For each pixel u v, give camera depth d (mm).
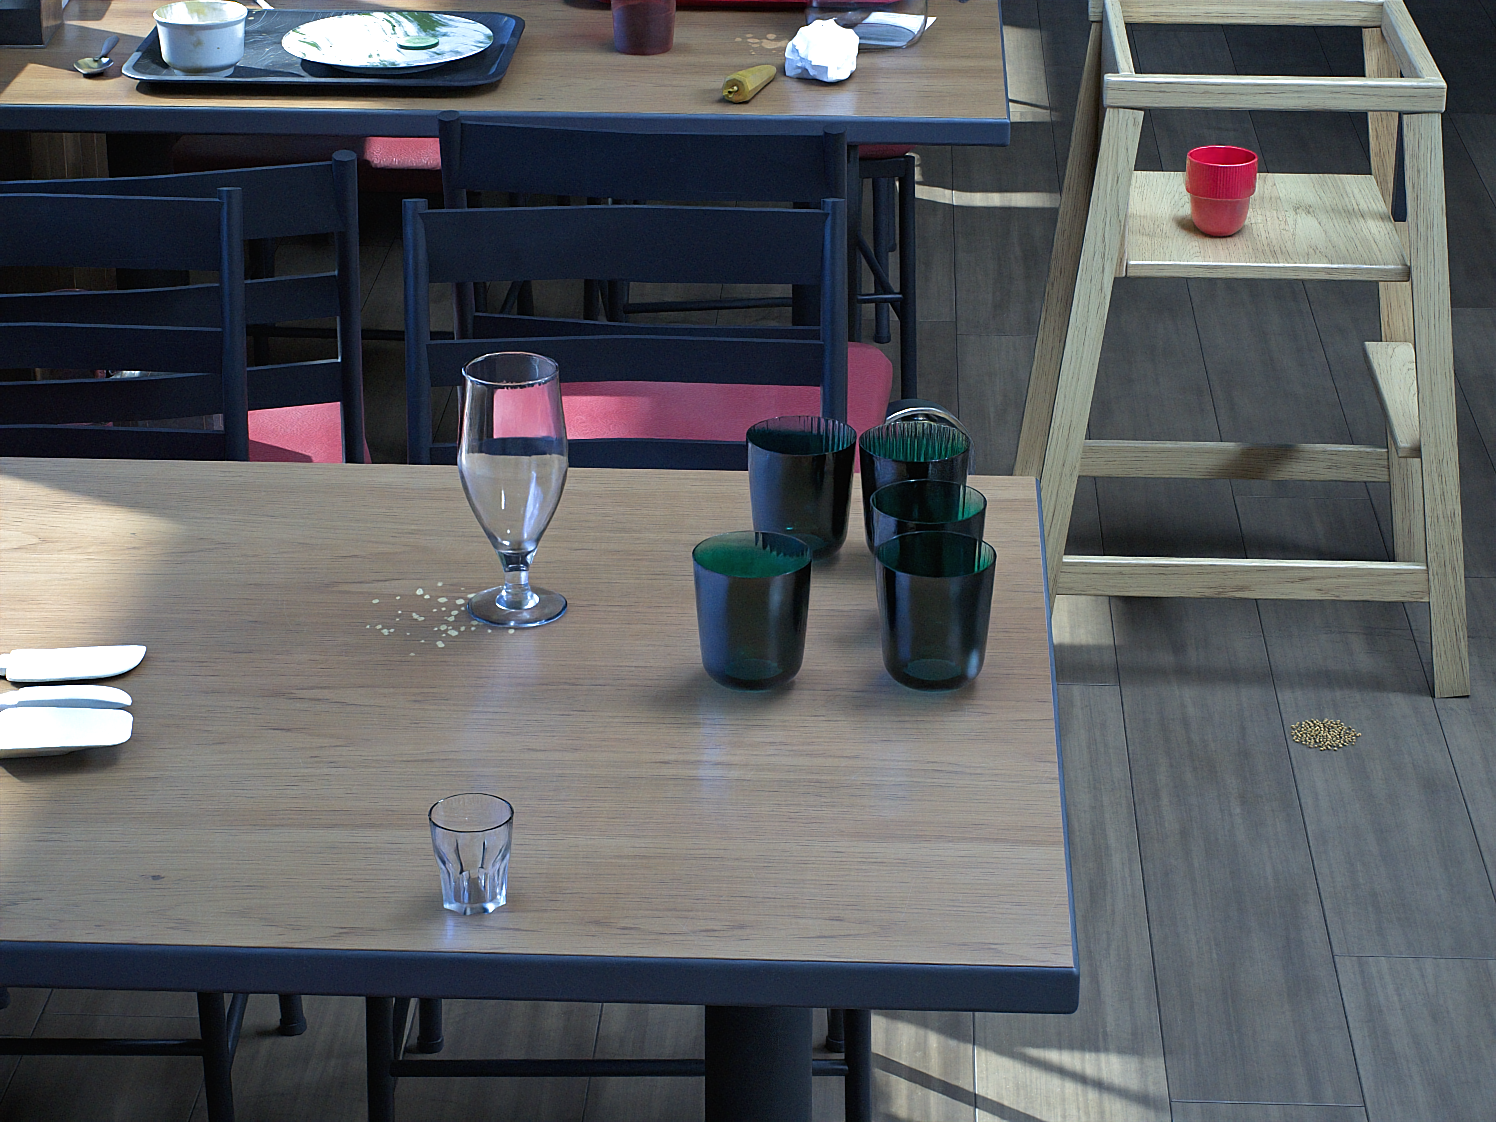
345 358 3208
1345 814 3746
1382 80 3733
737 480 2651
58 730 2218
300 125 3610
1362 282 5400
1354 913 3544
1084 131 4147
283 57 3777
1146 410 4879
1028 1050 3297
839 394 3005
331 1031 3326
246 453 3049
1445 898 3574
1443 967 3443
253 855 2091
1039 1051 3295
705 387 3572
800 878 2066
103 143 4987
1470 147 6084
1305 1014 3359
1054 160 6003
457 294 3317
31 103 3618
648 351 3013
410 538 2544
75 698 2263
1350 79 3736
